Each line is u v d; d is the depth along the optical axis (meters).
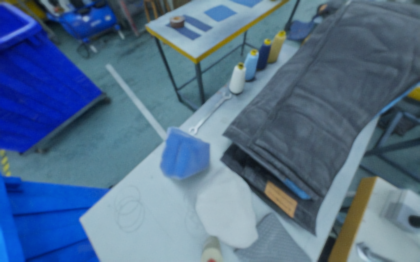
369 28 0.268
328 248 0.366
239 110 0.471
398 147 0.646
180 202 0.351
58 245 0.413
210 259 0.229
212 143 0.421
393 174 1.008
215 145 0.417
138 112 1.425
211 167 0.387
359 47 0.272
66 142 1.313
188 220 0.332
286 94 0.325
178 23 0.716
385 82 0.260
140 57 1.857
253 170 0.328
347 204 0.941
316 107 0.290
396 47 0.251
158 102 1.470
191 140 0.286
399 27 0.253
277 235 0.304
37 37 0.846
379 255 0.254
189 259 0.299
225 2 0.849
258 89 0.509
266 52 0.481
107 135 1.320
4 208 0.361
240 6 0.813
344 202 0.947
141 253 0.309
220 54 1.778
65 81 1.073
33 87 0.949
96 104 1.514
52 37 2.048
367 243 0.285
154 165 0.401
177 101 1.460
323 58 0.302
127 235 0.326
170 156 0.264
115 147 1.255
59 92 1.080
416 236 0.266
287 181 0.275
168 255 0.304
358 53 0.273
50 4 1.534
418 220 0.260
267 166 0.259
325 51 0.301
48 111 1.088
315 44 0.319
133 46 1.990
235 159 0.378
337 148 0.264
